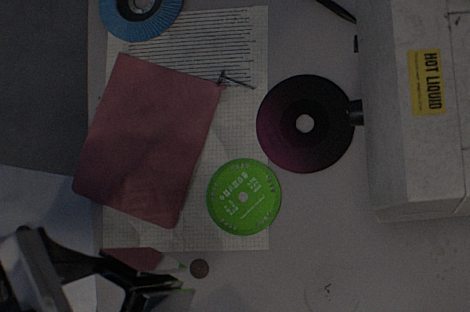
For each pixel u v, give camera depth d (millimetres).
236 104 996
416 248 979
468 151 736
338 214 984
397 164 747
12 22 1936
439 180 735
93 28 1007
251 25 1004
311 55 1000
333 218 983
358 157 989
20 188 1073
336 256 979
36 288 511
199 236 983
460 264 977
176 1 997
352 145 990
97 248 983
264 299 976
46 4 1938
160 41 1004
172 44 1003
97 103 998
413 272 977
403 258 979
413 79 742
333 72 998
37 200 1071
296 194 986
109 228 984
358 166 988
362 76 800
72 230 1067
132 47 1003
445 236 980
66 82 1920
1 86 1921
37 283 514
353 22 997
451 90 741
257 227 981
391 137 755
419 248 979
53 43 1929
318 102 992
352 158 989
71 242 1066
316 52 1000
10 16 1937
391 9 748
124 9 1002
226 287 977
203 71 1000
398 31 746
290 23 1004
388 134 760
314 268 979
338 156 987
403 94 741
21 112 1915
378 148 777
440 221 982
